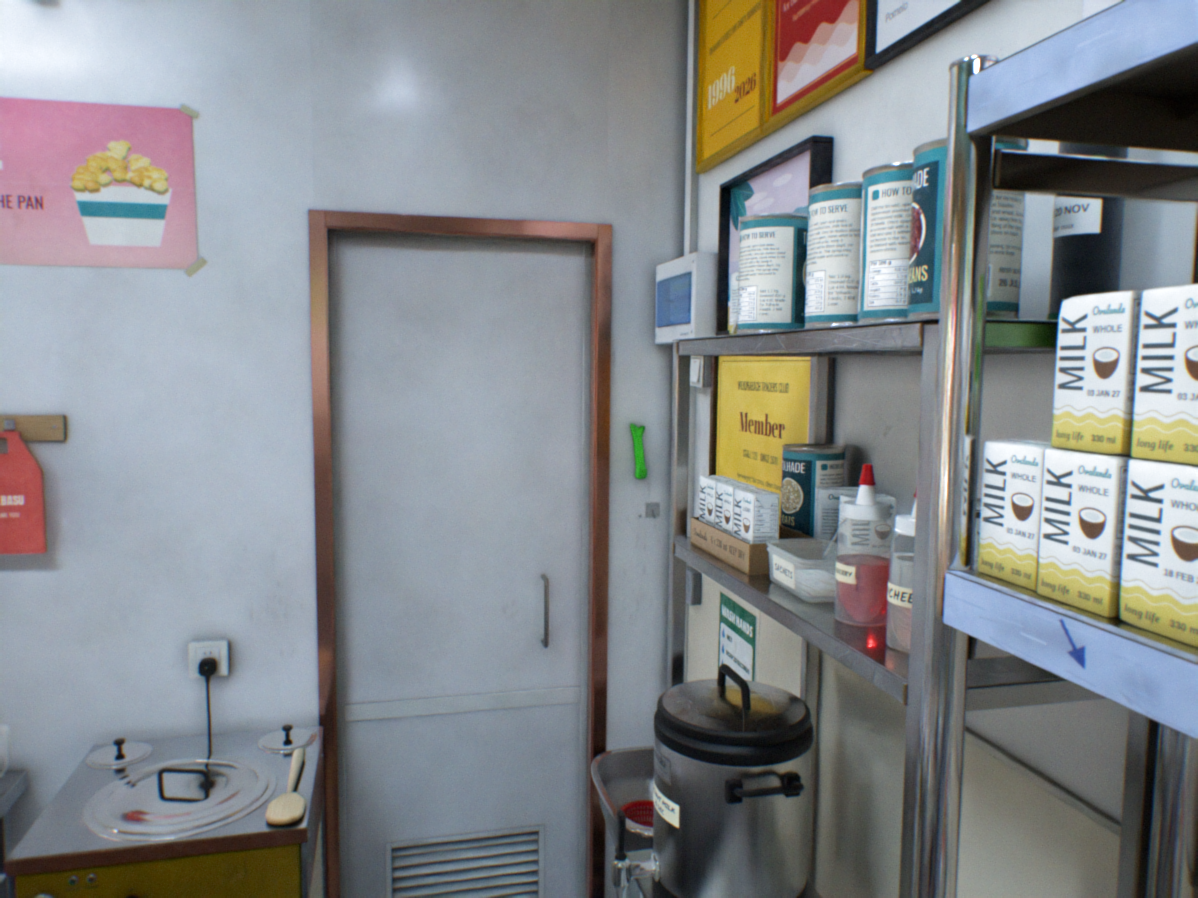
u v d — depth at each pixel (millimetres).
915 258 861
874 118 1446
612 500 2351
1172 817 857
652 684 2428
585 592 2426
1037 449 687
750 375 1926
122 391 2043
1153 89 740
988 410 1183
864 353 1411
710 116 2136
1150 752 900
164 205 2026
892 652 935
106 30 1966
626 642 2398
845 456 1551
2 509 1954
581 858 2498
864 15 1432
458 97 2159
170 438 2077
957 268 744
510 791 2433
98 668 2087
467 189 2185
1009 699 853
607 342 2298
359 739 2320
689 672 2342
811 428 1588
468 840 2431
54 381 2008
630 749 2156
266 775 1897
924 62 1312
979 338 747
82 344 2014
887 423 1421
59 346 2003
